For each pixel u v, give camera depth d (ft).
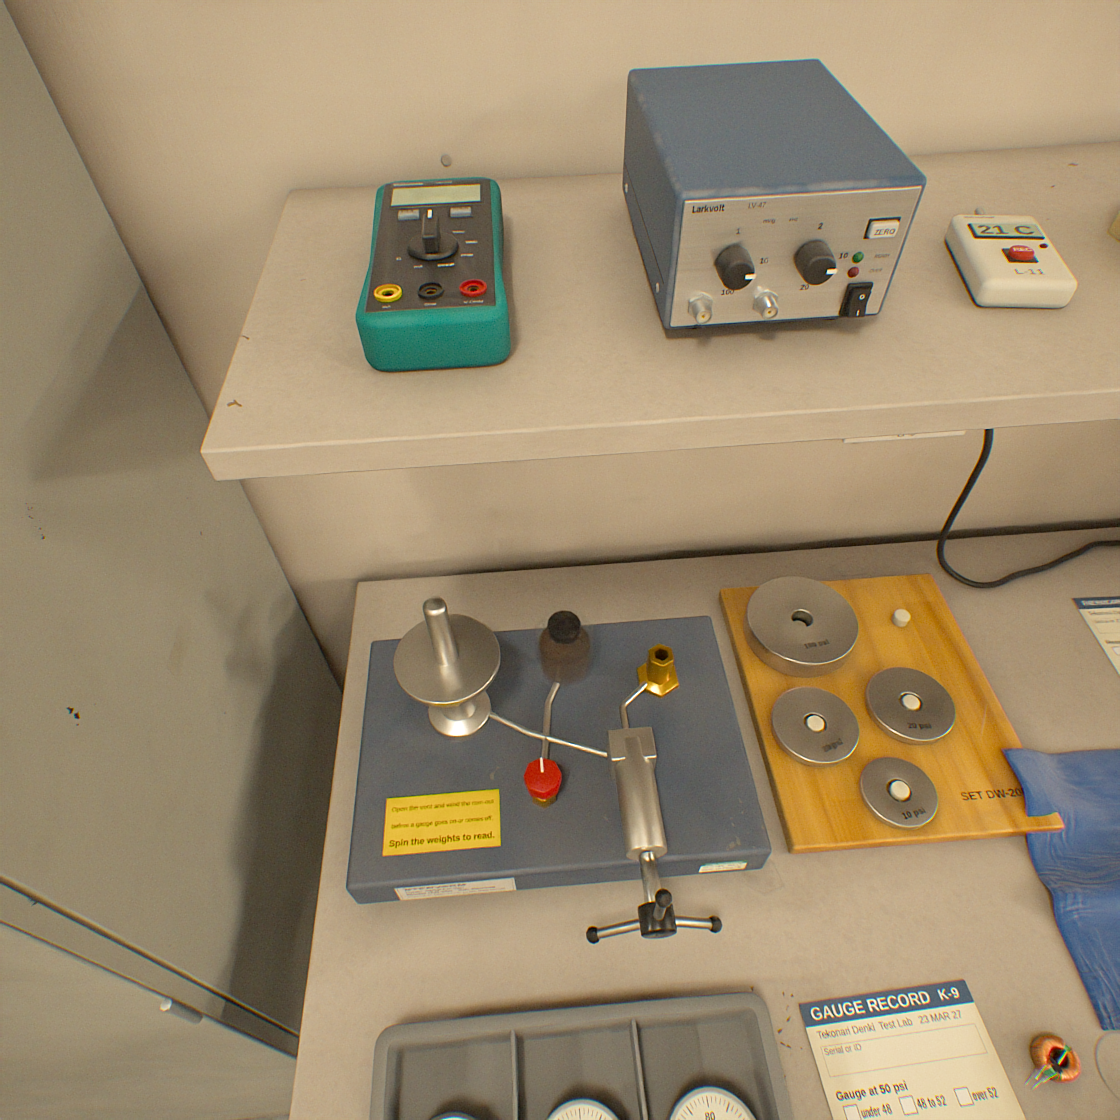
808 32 1.693
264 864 2.475
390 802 2.152
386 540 2.875
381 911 2.148
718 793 2.150
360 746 2.284
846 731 2.380
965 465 2.806
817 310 1.354
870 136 1.299
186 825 1.966
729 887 2.171
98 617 1.639
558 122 1.792
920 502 2.947
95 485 1.664
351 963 2.063
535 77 1.716
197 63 1.649
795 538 3.058
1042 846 2.217
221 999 2.117
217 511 2.300
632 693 2.334
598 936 1.905
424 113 1.755
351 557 2.935
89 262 1.709
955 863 2.203
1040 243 1.484
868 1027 1.940
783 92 1.443
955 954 2.049
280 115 1.737
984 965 2.031
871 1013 1.960
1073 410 1.306
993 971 2.022
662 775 2.188
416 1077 1.885
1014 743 2.381
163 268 1.992
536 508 2.803
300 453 1.244
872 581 2.815
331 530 2.809
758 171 1.220
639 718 2.310
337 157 1.814
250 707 2.448
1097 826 2.253
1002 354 1.349
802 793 2.287
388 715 2.334
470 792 2.166
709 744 2.249
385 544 2.892
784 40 1.700
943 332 1.398
